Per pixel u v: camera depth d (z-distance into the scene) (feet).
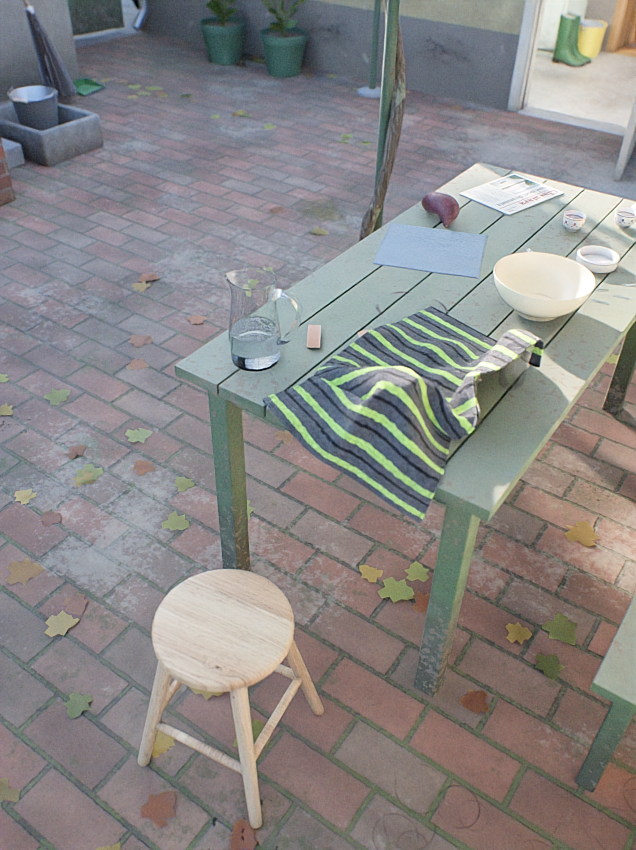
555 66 21.675
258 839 5.558
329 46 20.441
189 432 9.051
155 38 23.189
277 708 5.674
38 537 7.743
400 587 7.332
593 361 5.985
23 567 7.426
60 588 7.257
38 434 8.968
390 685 6.538
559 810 5.759
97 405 9.410
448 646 6.109
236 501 6.721
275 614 5.291
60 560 7.519
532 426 5.353
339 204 14.133
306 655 6.748
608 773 5.985
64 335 10.591
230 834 5.580
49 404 9.406
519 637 6.923
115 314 11.038
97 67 20.682
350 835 5.592
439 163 15.801
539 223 7.901
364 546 7.737
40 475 8.438
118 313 11.060
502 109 18.603
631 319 6.482
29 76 18.701
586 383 5.815
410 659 6.738
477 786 5.887
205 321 10.941
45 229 13.099
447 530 5.268
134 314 11.048
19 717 6.247
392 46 9.984
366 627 6.987
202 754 6.038
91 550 7.625
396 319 6.405
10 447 8.783
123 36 23.297
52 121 15.646
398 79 10.282
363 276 6.963
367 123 17.621
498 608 7.180
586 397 9.734
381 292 6.746
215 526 7.906
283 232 13.192
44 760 5.976
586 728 6.271
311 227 13.365
